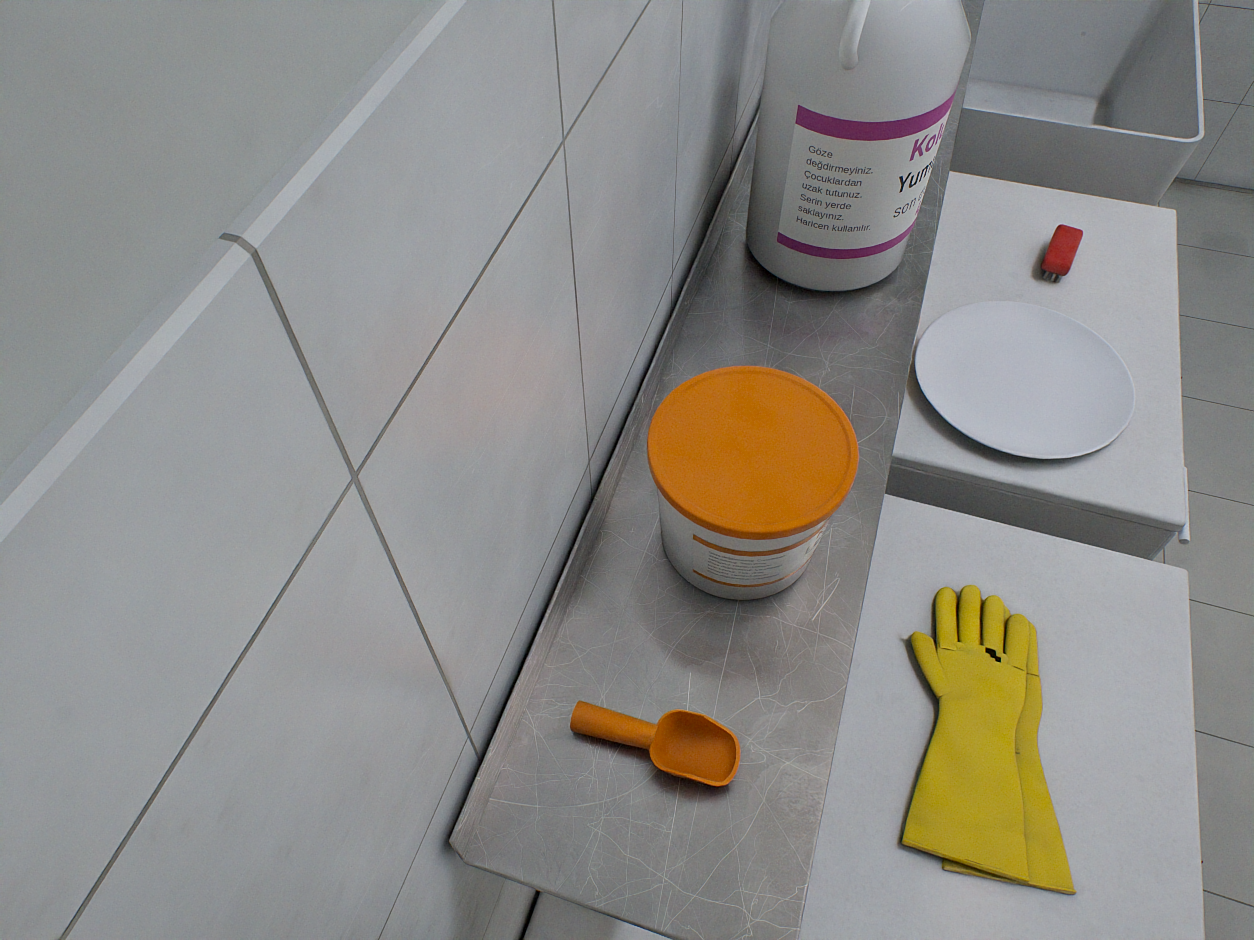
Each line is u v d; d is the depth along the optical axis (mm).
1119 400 1142
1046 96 2054
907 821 851
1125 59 1962
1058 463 1106
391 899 450
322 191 246
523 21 342
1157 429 1135
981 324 1231
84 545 196
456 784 507
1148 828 856
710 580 614
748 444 577
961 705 910
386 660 368
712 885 524
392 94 268
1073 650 962
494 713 546
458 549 416
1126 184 1521
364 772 376
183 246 213
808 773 561
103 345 198
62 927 222
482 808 544
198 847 270
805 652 608
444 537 395
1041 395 1162
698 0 589
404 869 457
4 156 166
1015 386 1172
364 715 361
